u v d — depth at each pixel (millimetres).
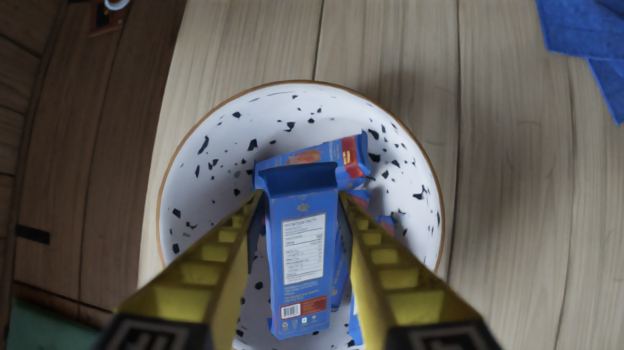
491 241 386
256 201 169
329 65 408
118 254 657
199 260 106
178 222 303
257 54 408
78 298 640
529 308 375
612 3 429
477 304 375
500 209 391
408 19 420
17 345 586
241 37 410
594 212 394
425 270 103
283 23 414
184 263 103
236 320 107
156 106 702
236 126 326
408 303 92
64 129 689
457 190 394
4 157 631
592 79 421
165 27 728
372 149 345
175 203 299
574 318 374
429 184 298
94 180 676
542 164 400
